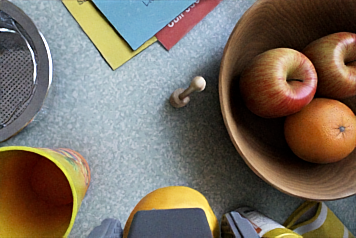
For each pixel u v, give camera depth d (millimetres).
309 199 273
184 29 333
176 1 329
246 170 342
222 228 187
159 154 324
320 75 284
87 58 314
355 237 365
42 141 301
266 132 342
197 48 339
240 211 323
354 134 275
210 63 341
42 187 296
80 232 303
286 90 263
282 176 292
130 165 317
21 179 272
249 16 274
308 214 343
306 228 334
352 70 281
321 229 329
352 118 278
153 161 322
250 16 276
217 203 333
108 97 316
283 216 348
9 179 247
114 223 172
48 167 299
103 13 313
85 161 301
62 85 308
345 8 306
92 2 316
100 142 312
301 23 330
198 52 339
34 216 257
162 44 331
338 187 289
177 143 328
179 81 332
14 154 216
